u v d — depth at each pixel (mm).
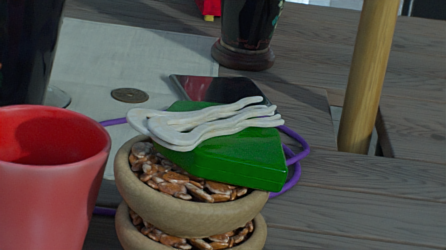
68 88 1035
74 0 1323
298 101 1090
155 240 696
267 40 1157
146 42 1202
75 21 1239
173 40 1222
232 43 1153
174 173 673
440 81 1210
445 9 1859
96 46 1165
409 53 1297
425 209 887
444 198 912
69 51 1138
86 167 679
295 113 1056
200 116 680
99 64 1112
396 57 1275
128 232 700
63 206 686
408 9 1809
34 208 678
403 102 1128
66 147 757
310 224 833
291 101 1087
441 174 960
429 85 1192
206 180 680
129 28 1242
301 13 1403
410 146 1014
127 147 705
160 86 1073
